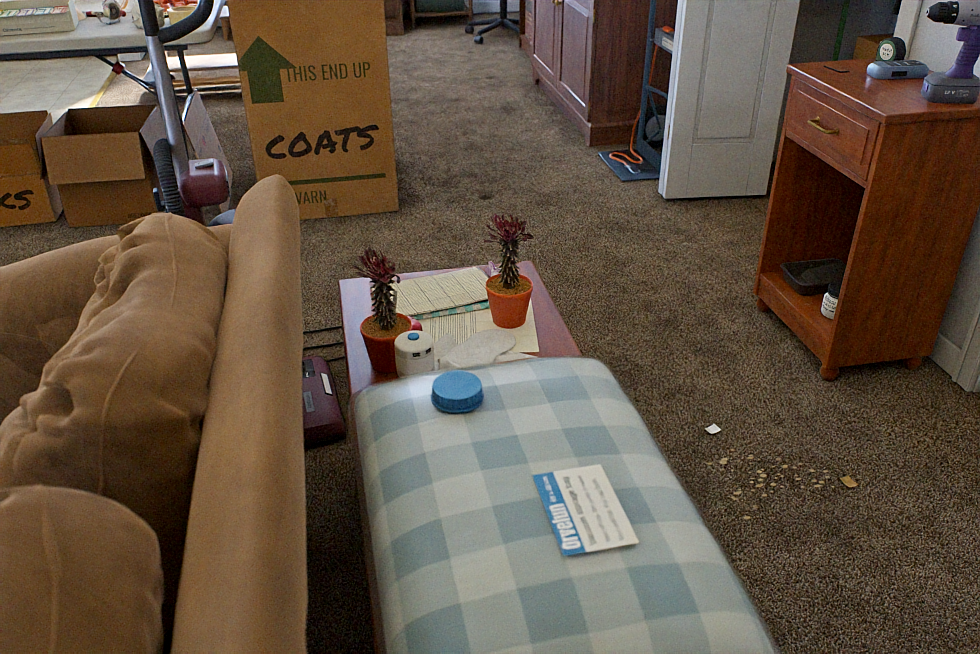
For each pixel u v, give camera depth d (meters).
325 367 2.293
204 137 3.316
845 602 1.685
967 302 2.261
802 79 2.214
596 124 3.891
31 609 0.639
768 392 2.291
